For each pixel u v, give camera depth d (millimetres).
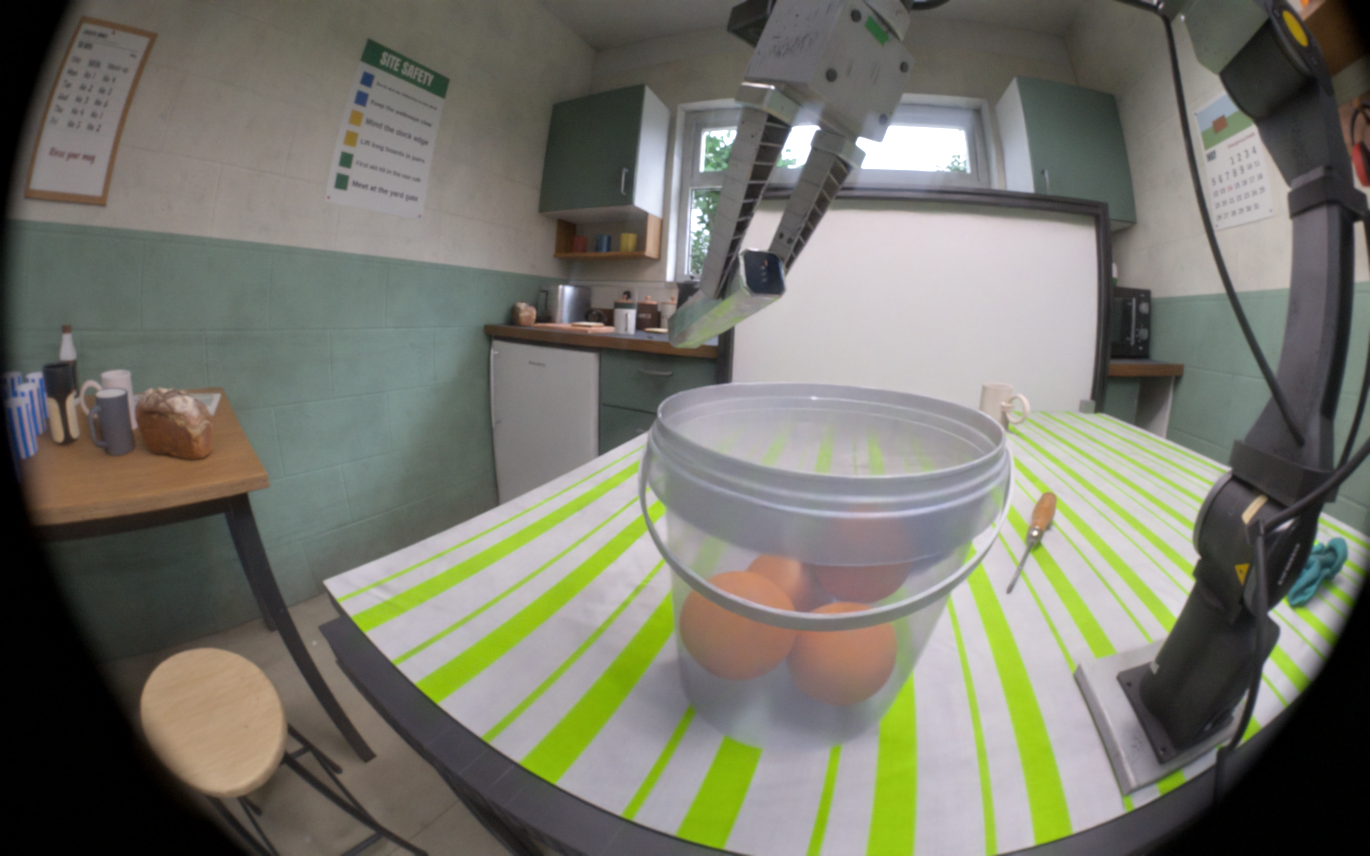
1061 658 150
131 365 260
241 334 632
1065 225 889
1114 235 1233
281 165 709
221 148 497
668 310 1862
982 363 982
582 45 2073
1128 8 734
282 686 315
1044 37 1383
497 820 206
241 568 479
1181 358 772
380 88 991
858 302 1107
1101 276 824
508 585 280
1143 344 958
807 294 1155
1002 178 1522
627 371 1419
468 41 1315
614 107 1784
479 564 299
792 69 169
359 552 936
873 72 175
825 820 86
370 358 1093
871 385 1090
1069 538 306
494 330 1598
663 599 295
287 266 780
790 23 172
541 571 311
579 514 434
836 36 155
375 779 242
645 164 1822
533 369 1539
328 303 932
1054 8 1172
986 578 283
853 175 1860
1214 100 455
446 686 151
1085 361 862
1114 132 1058
